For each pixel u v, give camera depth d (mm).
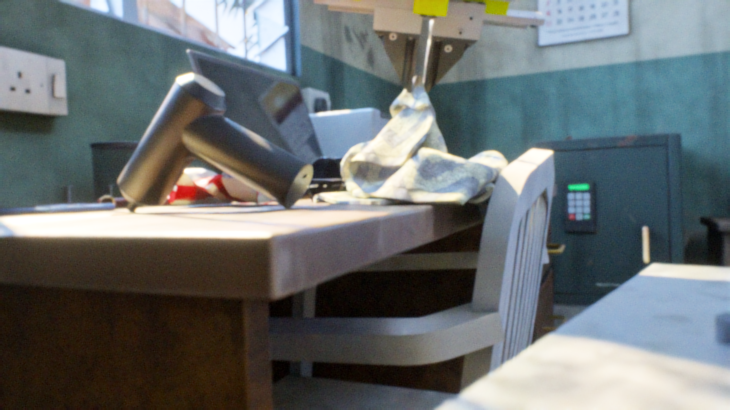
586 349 221
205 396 263
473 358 452
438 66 505
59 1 894
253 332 257
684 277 364
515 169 495
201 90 479
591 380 187
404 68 513
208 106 481
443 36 485
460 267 892
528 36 2187
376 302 1165
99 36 962
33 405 317
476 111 2286
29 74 809
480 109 2279
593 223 1738
